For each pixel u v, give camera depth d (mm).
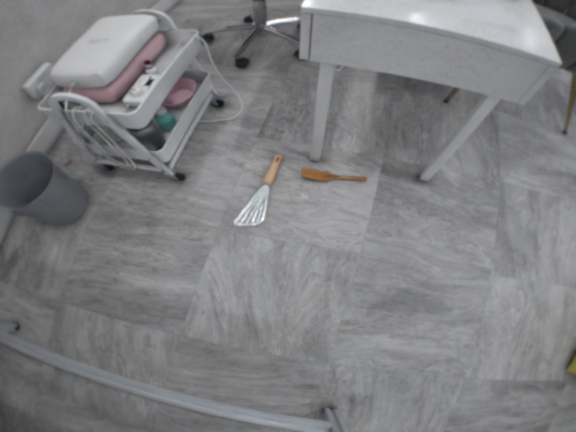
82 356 1014
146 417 948
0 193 972
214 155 1268
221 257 1141
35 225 1172
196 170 1247
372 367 1021
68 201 1072
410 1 545
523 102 652
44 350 838
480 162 1271
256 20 1323
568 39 796
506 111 1367
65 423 918
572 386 965
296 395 989
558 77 1477
